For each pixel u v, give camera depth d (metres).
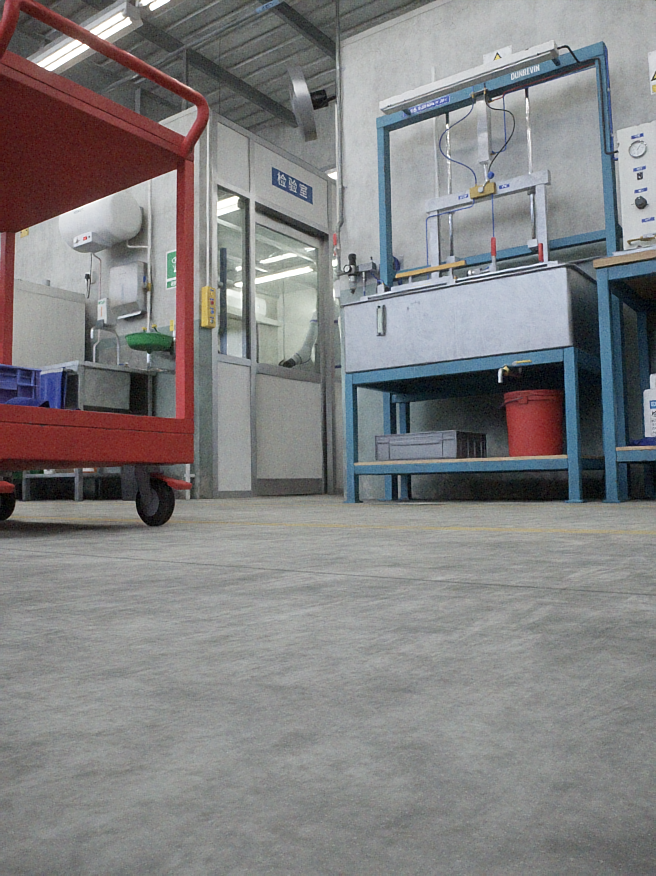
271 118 9.821
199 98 1.502
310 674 0.310
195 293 4.709
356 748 0.221
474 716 0.249
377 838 0.163
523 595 0.514
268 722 0.247
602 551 0.816
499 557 0.776
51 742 0.228
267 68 8.573
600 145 3.234
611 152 2.962
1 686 0.294
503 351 2.760
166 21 7.619
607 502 2.514
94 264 5.353
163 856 0.156
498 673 0.305
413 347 2.989
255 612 0.464
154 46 8.063
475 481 3.517
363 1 7.359
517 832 0.165
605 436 2.540
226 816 0.176
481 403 3.517
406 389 3.540
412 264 3.776
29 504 3.697
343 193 4.056
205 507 2.787
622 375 2.914
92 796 0.187
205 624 0.426
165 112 9.044
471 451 3.102
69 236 4.943
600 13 3.254
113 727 0.243
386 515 1.849
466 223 3.606
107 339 5.218
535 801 0.181
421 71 3.796
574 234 3.288
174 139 1.530
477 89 3.339
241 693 0.282
